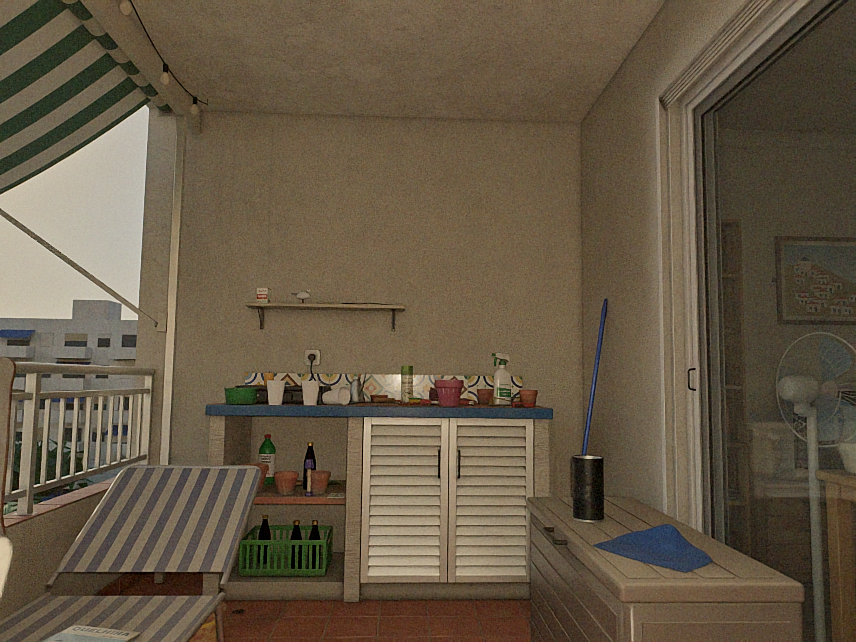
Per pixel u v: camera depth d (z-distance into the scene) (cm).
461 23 262.3
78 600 197.1
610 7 249.8
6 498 212.7
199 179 347.8
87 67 275.4
